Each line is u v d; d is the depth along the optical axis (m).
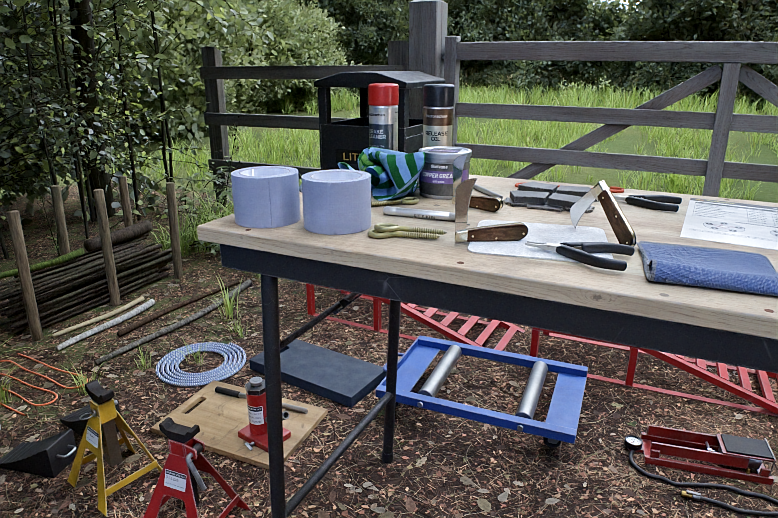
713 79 2.745
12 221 2.102
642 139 7.841
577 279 0.655
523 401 1.657
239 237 0.844
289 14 12.442
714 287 0.618
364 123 3.383
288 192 0.865
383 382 1.782
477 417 1.621
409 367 1.909
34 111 2.750
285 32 11.445
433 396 1.719
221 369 2.032
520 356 1.929
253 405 1.589
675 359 1.835
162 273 2.948
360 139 2.879
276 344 0.939
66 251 2.670
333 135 2.944
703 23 15.142
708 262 0.694
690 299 0.598
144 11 7.003
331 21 13.688
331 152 2.979
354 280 0.778
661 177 5.129
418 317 2.224
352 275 0.777
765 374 1.919
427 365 1.922
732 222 0.890
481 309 0.703
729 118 2.725
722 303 0.587
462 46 3.211
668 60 2.769
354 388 1.861
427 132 1.181
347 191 0.812
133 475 1.433
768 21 14.426
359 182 0.819
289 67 3.720
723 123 2.743
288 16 12.086
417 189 1.127
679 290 0.622
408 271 0.729
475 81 18.561
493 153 3.340
